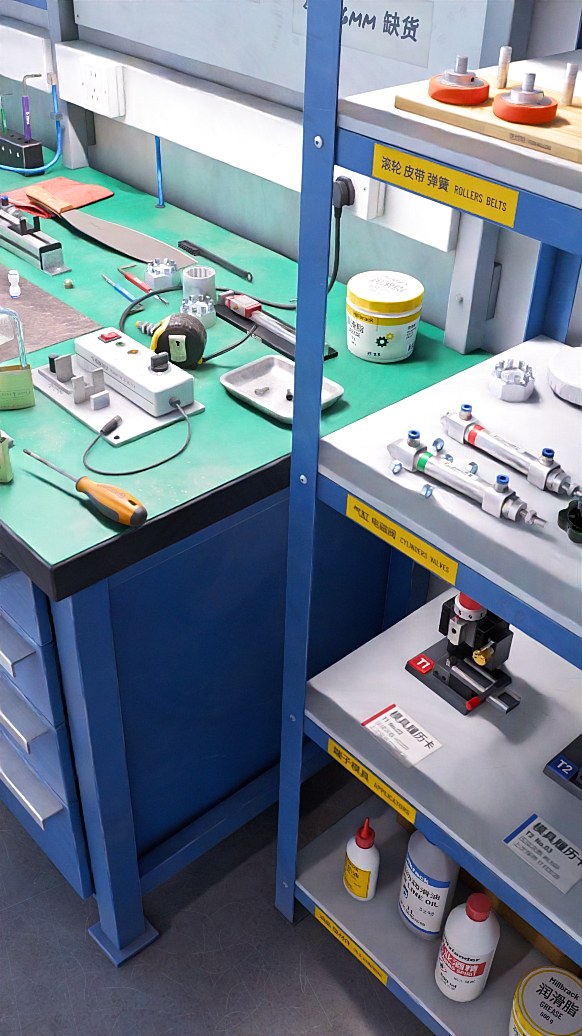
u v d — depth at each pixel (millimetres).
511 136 802
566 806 1191
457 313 1389
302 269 966
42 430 1219
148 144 1868
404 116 857
